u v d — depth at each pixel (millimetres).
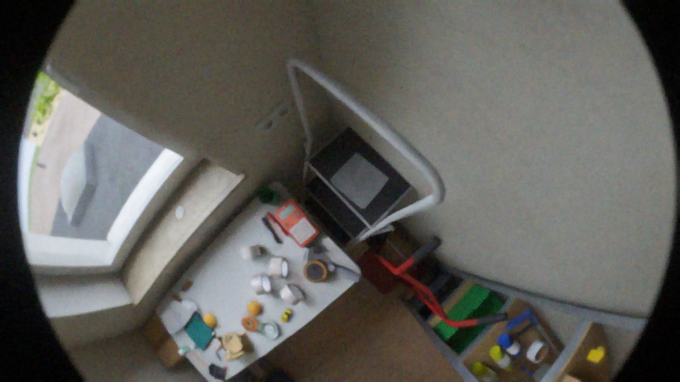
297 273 856
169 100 328
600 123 133
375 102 591
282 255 874
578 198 225
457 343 874
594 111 134
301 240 844
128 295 619
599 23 63
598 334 203
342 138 884
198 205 739
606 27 57
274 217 911
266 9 337
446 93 355
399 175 848
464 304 873
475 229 646
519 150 297
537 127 235
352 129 898
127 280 647
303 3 385
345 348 1397
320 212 1263
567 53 125
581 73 124
